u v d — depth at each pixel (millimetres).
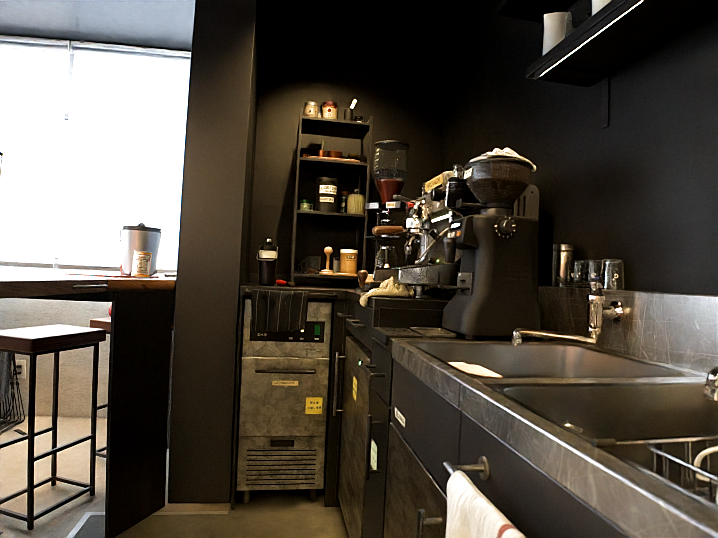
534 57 1651
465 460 677
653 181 1083
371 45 2561
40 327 1851
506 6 1459
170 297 1848
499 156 1242
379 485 1190
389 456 1106
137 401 1695
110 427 1577
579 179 1370
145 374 1731
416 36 2588
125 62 2844
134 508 1689
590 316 1077
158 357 1795
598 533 390
